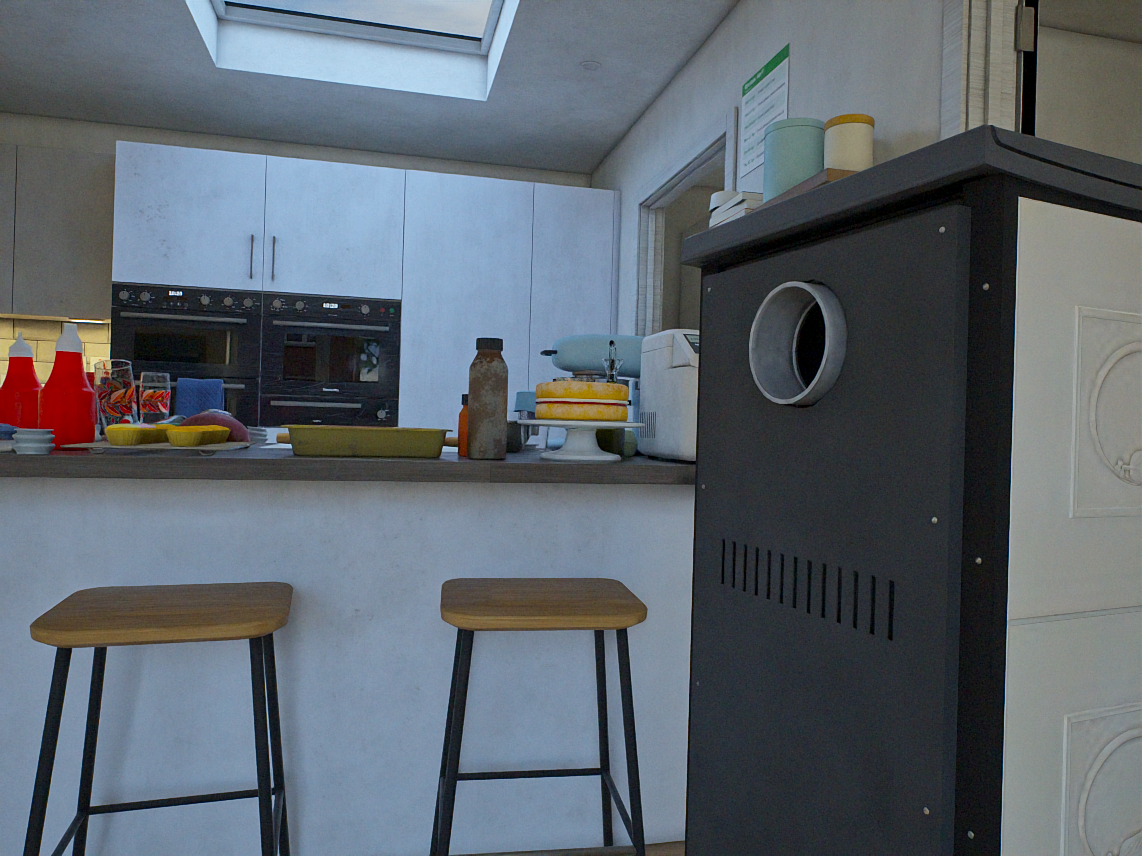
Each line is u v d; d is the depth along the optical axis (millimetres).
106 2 2734
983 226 726
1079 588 756
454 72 3443
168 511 1618
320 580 1689
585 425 1573
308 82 3338
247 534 1654
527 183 3763
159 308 3393
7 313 3439
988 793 707
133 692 1605
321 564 1690
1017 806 723
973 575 726
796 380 986
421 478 1451
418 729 1739
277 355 3500
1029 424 724
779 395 944
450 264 3679
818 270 900
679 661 1883
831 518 870
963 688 733
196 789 1633
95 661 1460
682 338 1675
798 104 2214
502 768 1784
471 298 3703
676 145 3144
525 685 1795
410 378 3639
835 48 2038
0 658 1548
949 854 735
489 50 3414
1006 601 714
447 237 3675
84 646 1210
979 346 727
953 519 733
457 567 1758
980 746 715
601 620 1391
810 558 899
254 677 1305
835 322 856
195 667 1632
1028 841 729
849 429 849
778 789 939
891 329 799
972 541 728
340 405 3509
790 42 2269
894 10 1803
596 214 3844
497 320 3732
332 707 1696
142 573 1607
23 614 1557
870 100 1883
